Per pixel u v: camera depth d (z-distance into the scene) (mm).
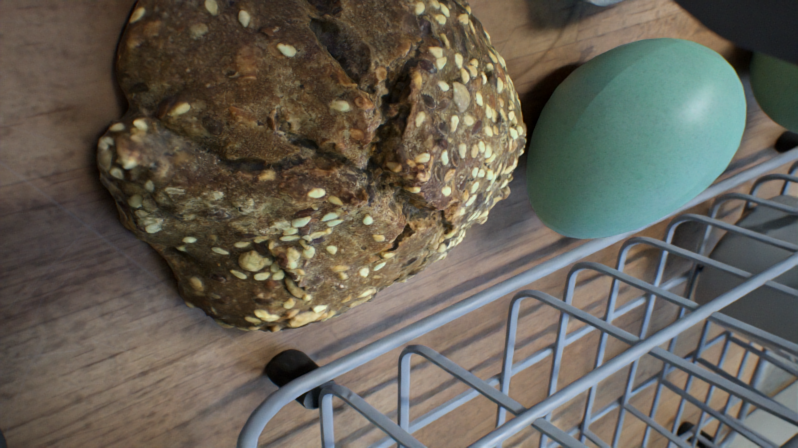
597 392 428
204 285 199
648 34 289
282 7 165
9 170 167
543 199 255
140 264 199
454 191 195
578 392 222
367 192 179
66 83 165
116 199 178
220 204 174
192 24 160
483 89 193
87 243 187
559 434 207
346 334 265
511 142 208
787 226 349
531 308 337
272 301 201
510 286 271
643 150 232
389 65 170
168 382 225
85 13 161
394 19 172
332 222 181
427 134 178
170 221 179
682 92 230
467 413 347
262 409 221
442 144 182
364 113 169
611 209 244
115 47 168
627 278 277
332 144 172
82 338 199
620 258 315
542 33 252
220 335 228
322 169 174
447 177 189
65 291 190
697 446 538
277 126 168
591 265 286
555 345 320
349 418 291
